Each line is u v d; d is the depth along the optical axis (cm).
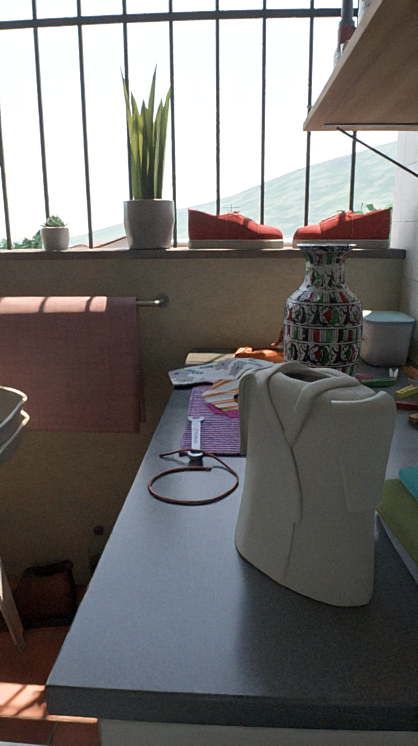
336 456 46.3
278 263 151.3
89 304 148.6
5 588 146.4
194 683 40.3
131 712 39.9
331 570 48.4
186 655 43.1
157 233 149.6
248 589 51.1
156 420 166.2
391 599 49.3
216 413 98.2
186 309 156.5
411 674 40.7
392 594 50.0
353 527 47.4
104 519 176.7
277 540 52.2
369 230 148.7
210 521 63.2
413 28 62.8
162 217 148.6
